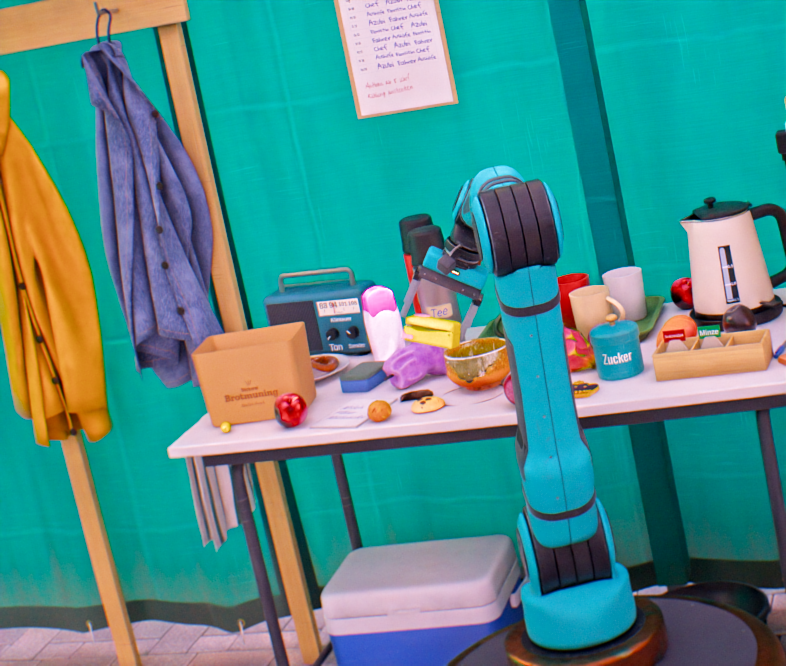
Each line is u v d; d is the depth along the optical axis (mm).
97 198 4007
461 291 3004
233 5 3876
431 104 3731
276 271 3976
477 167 3785
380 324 3450
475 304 3017
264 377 3269
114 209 3720
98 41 3673
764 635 2712
